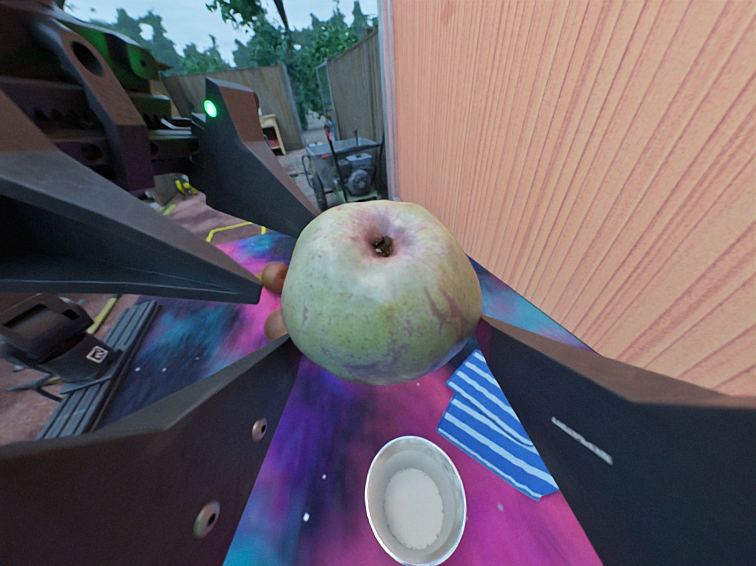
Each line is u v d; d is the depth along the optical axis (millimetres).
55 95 71
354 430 289
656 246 243
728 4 168
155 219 61
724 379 226
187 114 5627
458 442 267
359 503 237
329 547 216
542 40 282
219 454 57
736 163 185
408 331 61
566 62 267
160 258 70
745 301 201
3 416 1203
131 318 470
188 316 484
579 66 257
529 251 390
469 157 452
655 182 230
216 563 55
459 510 168
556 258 349
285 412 315
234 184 118
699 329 232
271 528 230
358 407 310
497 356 80
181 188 3854
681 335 246
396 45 562
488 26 338
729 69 175
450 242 69
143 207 61
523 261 407
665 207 229
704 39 181
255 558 215
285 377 86
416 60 510
